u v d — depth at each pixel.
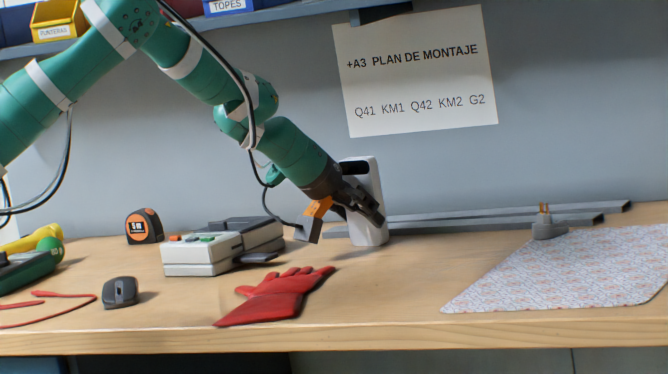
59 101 2.232
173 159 3.116
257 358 2.971
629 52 2.594
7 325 2.538
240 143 2.513
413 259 2.514
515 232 2.581
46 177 3.293
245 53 2.973
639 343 1.968
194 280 2.653
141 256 2.955
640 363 2.747
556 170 2.708
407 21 2.786
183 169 3.109
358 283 2.415
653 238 2.356
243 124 2.474
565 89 2.666
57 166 3.271
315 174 2.560
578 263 2.283
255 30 2.950
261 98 2.450
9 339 2.514
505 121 2.735
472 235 2.617
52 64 2.218
